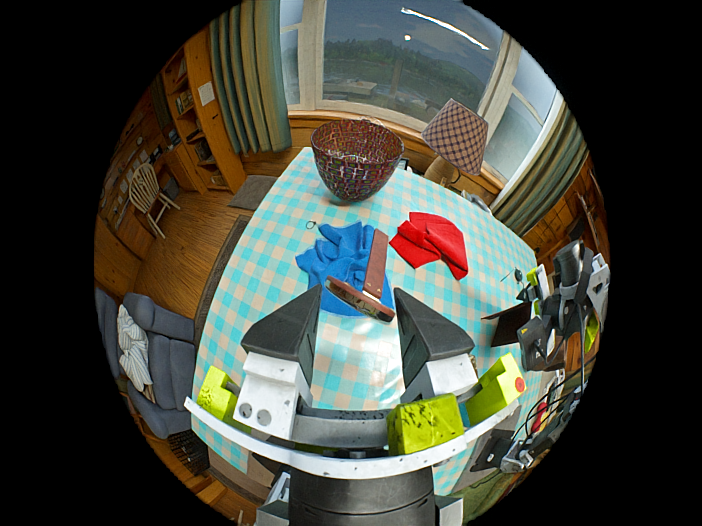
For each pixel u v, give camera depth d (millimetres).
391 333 273
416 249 335
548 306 111
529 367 102
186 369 526
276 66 462
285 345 53
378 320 80
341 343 260
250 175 1391
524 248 418
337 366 244
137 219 584
